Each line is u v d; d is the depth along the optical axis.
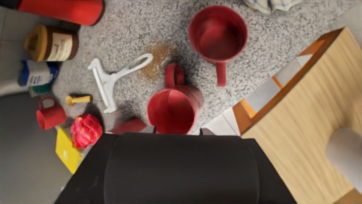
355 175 0.113
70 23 0.361
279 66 0.228
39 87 0.422
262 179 0.054
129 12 0.293
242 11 0.225
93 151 0.069
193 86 0.280
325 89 0.189
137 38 0.303
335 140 0.183
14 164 0.302
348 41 0.147
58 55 0.316
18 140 0.357
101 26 0.325
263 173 0.058
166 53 0.291
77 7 0.233
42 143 0.442
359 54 0.142
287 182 0.251
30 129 0.423
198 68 0.279
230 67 0.259
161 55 0.296
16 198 0.247
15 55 0.312
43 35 0.244
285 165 0.246
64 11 0.215
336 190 0.205
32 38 0.262
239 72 0.256
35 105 0.493
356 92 0.160
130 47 0.313
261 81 0.246
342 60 0.162
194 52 0.274
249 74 0.251
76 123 0.331
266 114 0.242
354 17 0.426
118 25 0.310
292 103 0.219
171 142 0.052
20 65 0.302
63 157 0.436
